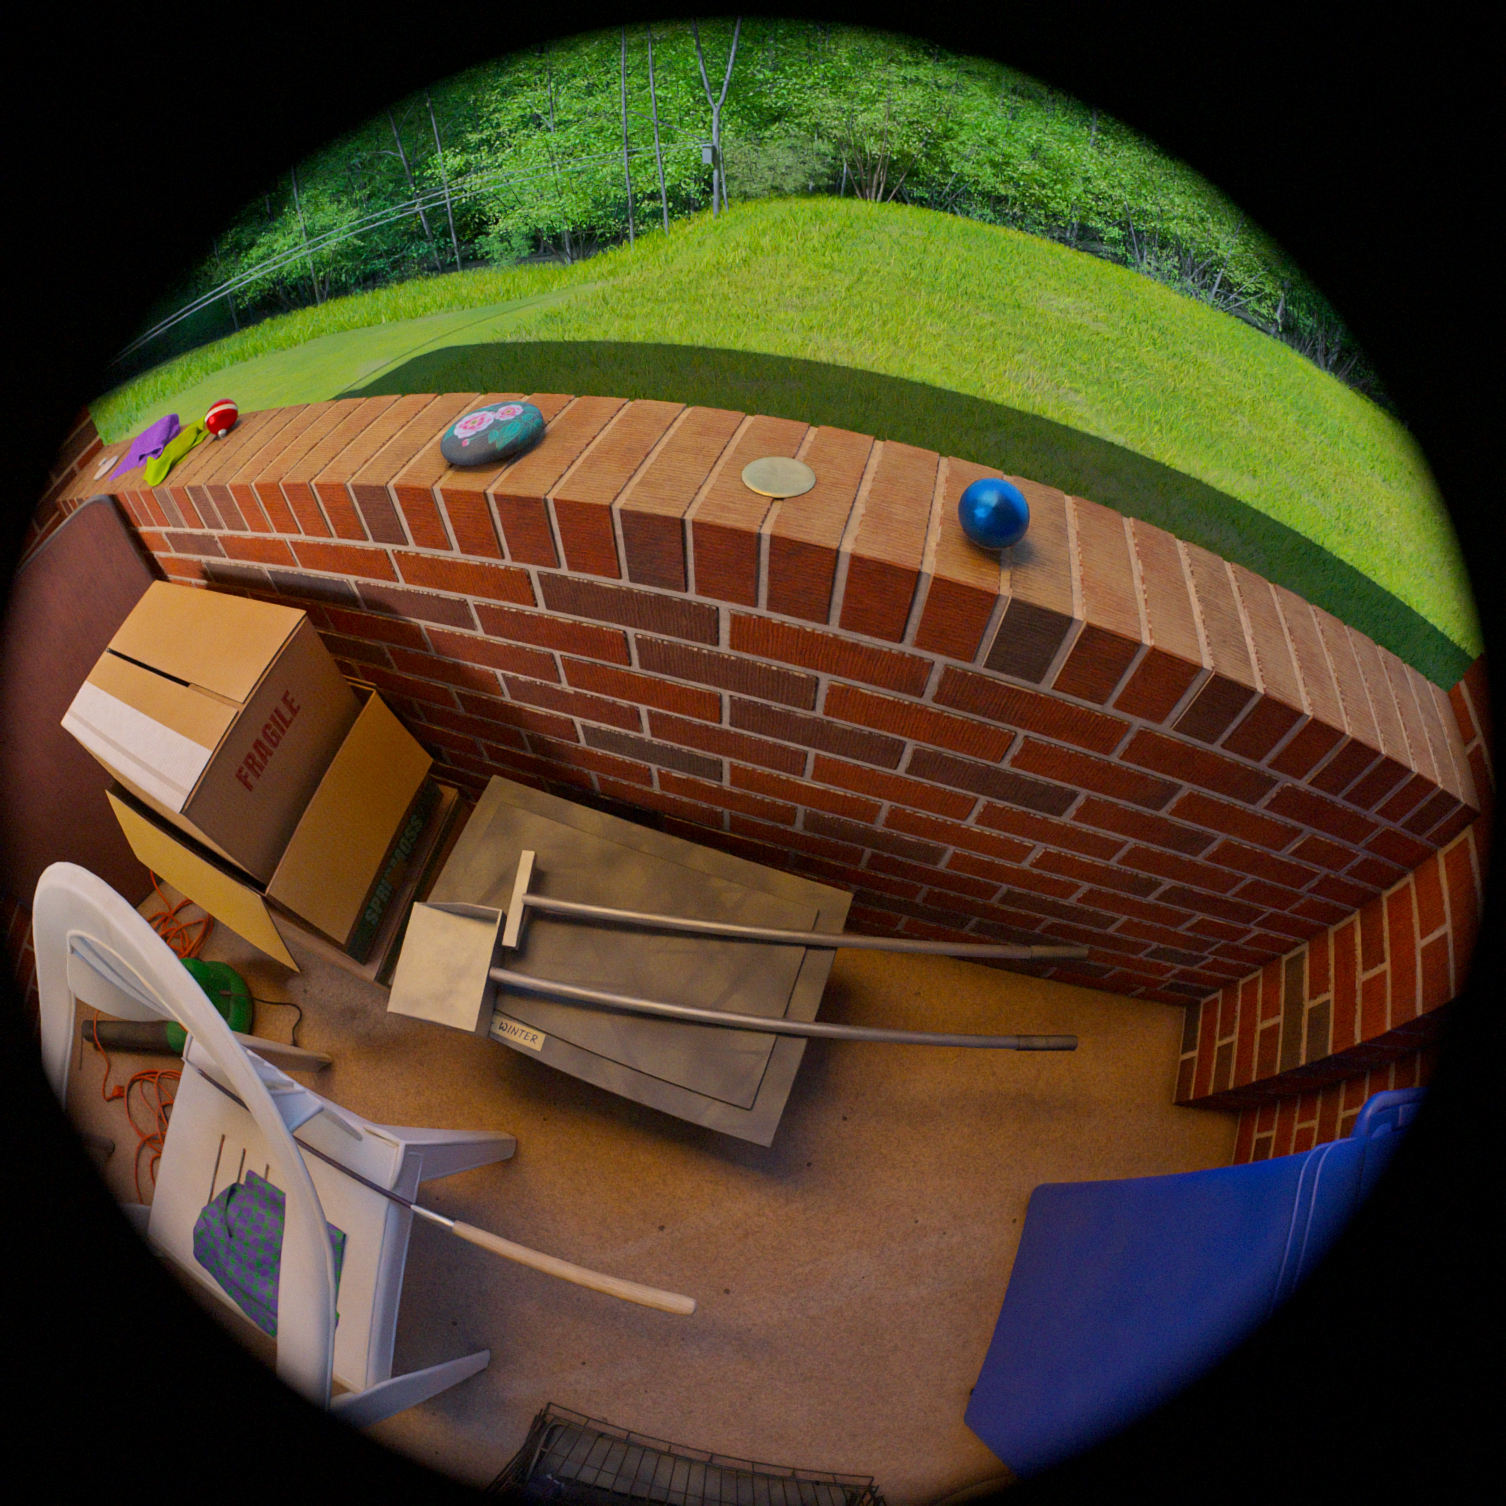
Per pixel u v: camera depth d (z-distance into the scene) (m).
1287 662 0.525
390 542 0.714
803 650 0.685
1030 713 0.650
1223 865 0.740
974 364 3.150
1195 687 0.540
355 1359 0.509
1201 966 1.003
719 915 0.940
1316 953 0.782
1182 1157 1.018
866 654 0.661
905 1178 1.053
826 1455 0.741
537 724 0.979
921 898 1.088
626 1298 0.608
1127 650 0.537
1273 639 0.540
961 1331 0.880
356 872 0.894
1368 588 2.429
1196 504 2.501
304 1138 0.685
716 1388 0.833
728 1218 1.019
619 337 3.211
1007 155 7.761
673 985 0.889
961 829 0.872
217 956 1.204
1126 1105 1.093
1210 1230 0.458
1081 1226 0.743
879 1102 1.129
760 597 0.644
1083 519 0.607
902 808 0.877
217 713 0.657
